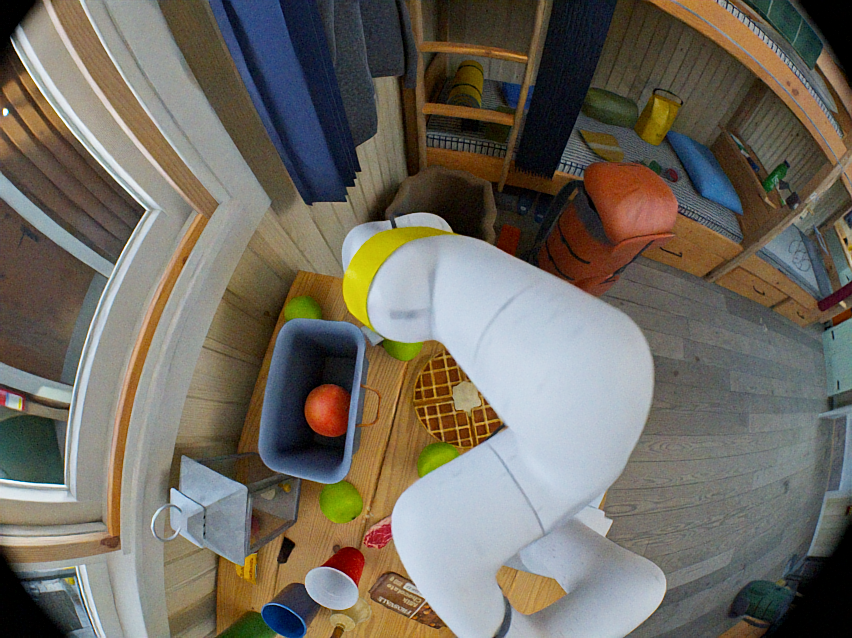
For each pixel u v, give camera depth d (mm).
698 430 946
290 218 522
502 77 1390
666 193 617
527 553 273
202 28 171
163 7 103
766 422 833
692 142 1021
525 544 117
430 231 212
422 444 423
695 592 486
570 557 197
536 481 126
